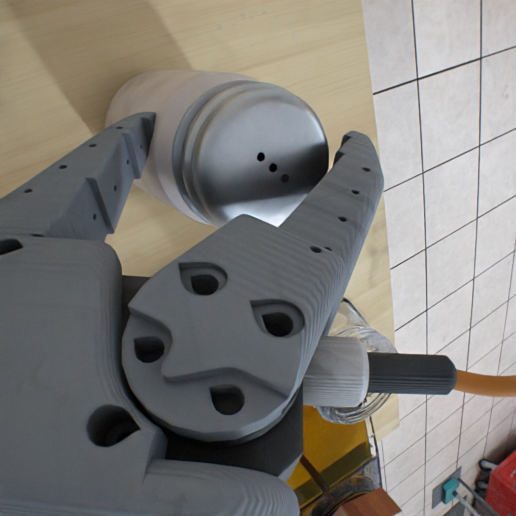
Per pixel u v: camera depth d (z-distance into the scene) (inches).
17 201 2.80
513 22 49.44
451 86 48.42
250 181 3.51
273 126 3.41
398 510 7.08
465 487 102.71
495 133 56.09
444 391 2.26
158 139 3.99
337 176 3.23
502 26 48.76
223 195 3.45
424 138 49.55
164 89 4.37
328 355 2.19
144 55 6.43
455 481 100.75
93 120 6.45
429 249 58.59
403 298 60.03
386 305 12.05
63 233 2.74
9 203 2.78
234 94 3.37
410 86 45.33
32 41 5.61
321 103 8.36
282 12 7.21
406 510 96.61
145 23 6.24
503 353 87.00
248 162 3.43
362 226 2.85
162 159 4.05
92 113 6.40
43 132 6.16
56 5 5.58
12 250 1.97
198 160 3.30
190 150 3.42
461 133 52.54
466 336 74.81
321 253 2.01
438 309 66.09
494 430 104.85
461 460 101.32
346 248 2.62
